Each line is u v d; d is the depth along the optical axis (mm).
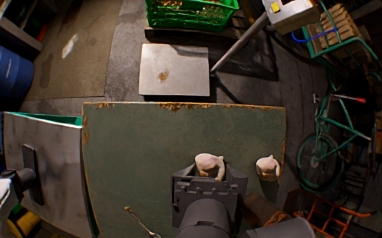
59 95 941
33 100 896
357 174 1064
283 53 1222
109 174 256
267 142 299
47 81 922
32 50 802
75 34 966
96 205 248
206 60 996
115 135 261
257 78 1156
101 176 254
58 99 943
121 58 1024
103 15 1004
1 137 493
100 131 258
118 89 1015
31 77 861
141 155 266
